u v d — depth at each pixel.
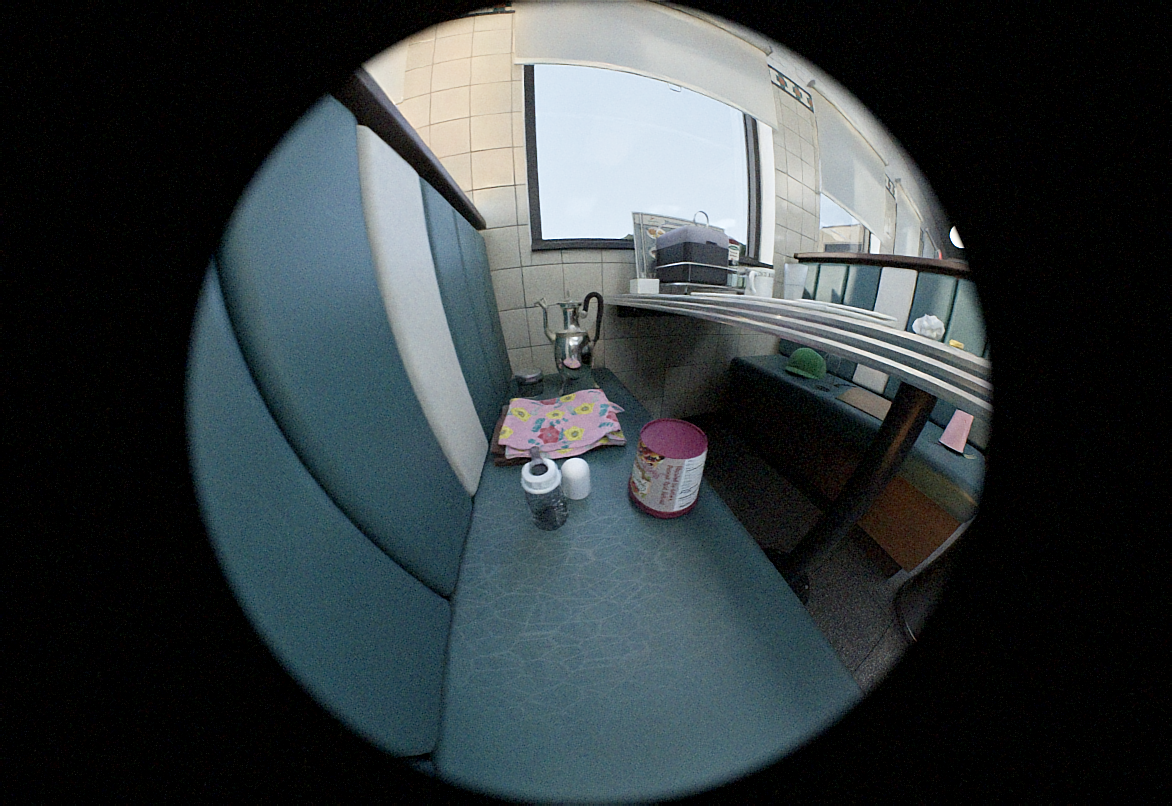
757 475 0.882
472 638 0.157
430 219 0.265
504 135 0.493
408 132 0.148
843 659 0.209
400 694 0.066
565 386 0.752
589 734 0.086
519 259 0.719
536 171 0.644
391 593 0.111
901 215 0.774
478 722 0.087
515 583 0.219
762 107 0.470
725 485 0.862
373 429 0.147
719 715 0.085
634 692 0.117
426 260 0.259
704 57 0.349
